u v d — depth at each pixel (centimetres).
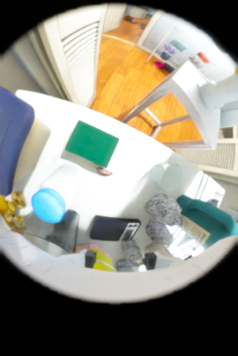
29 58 10.4
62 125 16.3
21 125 6.1
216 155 62.5
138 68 112.3
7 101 5.1
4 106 5.0
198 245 32.3
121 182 19.4
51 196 7.0
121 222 18.1
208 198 29.5
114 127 18.4
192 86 25.9
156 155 20.8
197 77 27.6
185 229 15.9
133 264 13.1
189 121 138.3
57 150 16.4
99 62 99.3
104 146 15.9
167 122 93.2
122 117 111.7
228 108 106.7
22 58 8.1
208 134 29.7
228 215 5.8
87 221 18.3
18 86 16.6
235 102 72.9
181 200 21.5
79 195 17.7
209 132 29.0
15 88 15.7
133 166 19.7
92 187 18.2
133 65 110.3
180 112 132.2
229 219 5.1
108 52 100.0
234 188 35.5
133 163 19.7
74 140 14.8
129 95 111.9
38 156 14.3
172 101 127.7
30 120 6.8
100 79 102.4
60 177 10.5
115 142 16.3
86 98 74.5
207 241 7.3
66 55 19.1
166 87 28.9
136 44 105.2
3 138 5.4
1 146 5.3
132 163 19.6
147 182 20.7
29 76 18.7
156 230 17.8
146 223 21.8
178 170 22.8
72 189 10.7
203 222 11.2
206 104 27.8
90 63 40.7
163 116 124.3
